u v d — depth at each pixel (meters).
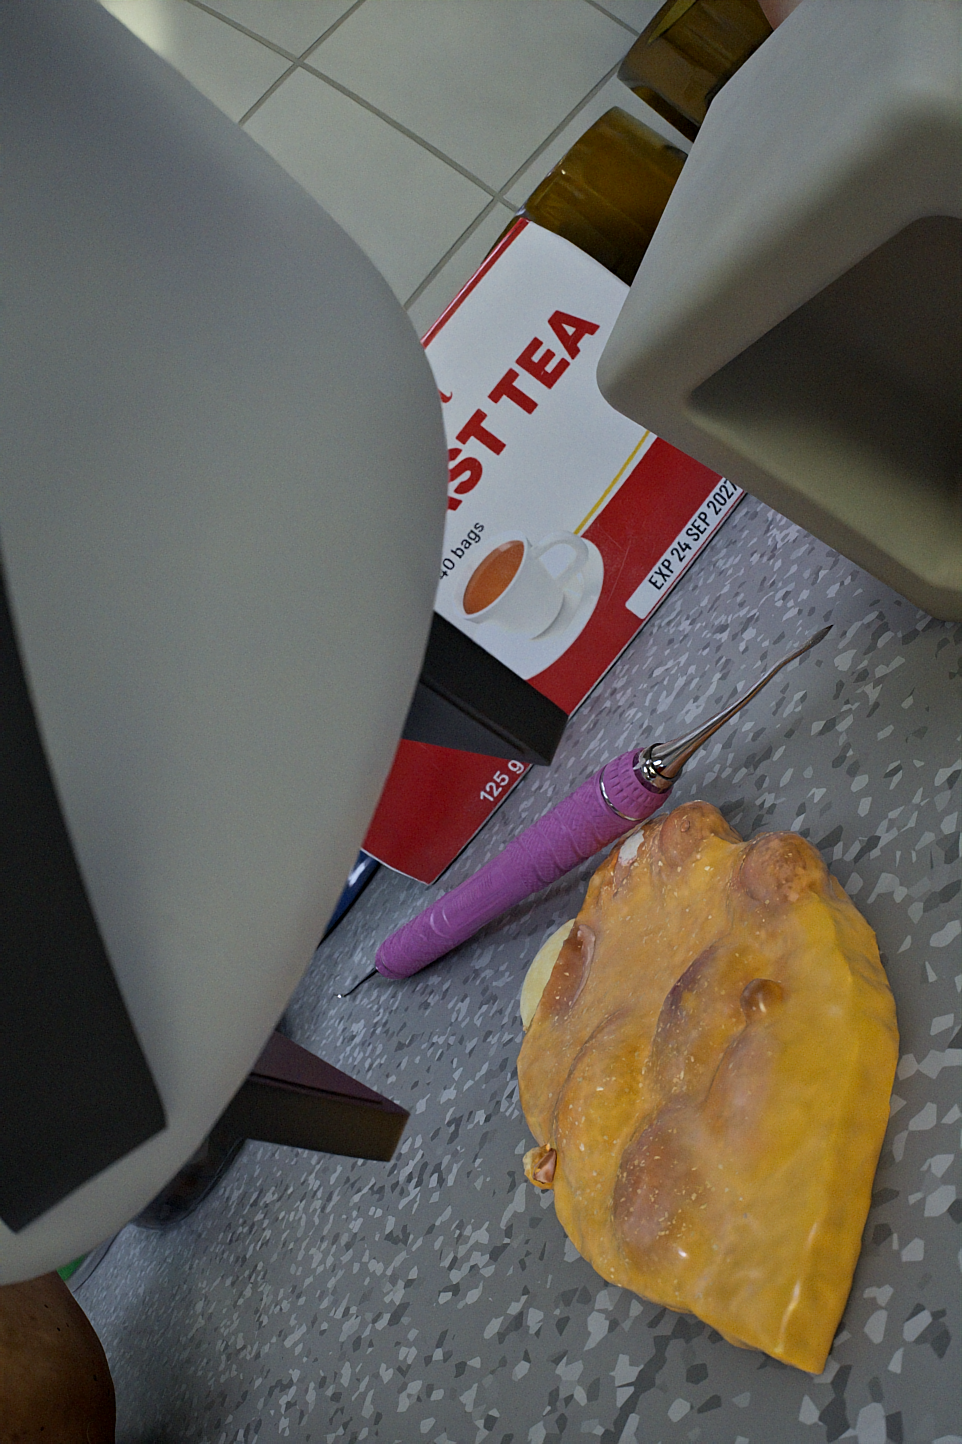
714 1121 0.077
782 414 0.097
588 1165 0.090
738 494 0.210
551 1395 0.076
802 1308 0.057
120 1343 0.184
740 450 0.094
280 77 0.326
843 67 0.063
